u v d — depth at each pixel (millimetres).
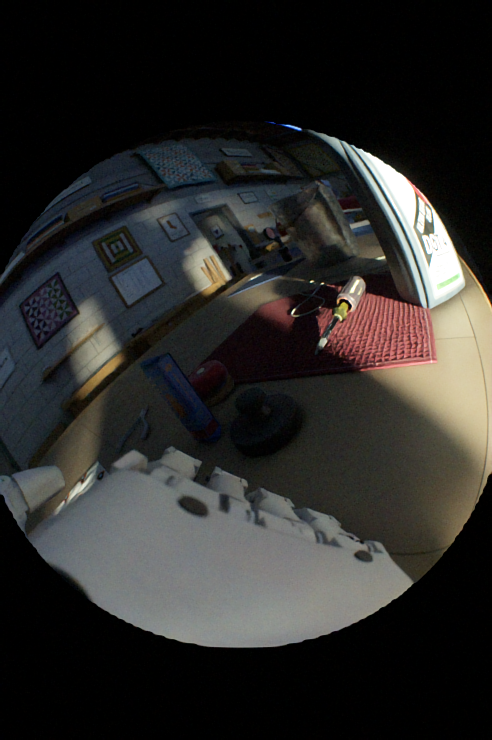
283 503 92
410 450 155
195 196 3411
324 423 234
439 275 233
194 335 877
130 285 2783
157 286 3022
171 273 3178
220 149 3733
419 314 274
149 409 515
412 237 212
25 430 1868
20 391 1855
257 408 242
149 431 426
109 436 521
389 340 271
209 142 3563
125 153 2217
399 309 312
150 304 2986
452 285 238
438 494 111
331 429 223
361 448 187
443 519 91
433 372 195
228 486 85
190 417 289
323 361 315
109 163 2093
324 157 5035
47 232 1607
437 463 130
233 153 3953
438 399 169
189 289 3366
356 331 330
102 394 1002
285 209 672
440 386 177
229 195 3920
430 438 149
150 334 2476
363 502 148
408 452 155
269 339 470
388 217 217
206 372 370
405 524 113
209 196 3589
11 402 1750
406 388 204
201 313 1246
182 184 3097
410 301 297
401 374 222
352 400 237
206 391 366
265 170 4353
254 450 239
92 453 497
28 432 1895
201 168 3329
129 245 2732
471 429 122
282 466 219
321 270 758
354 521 140
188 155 3099
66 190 1632
